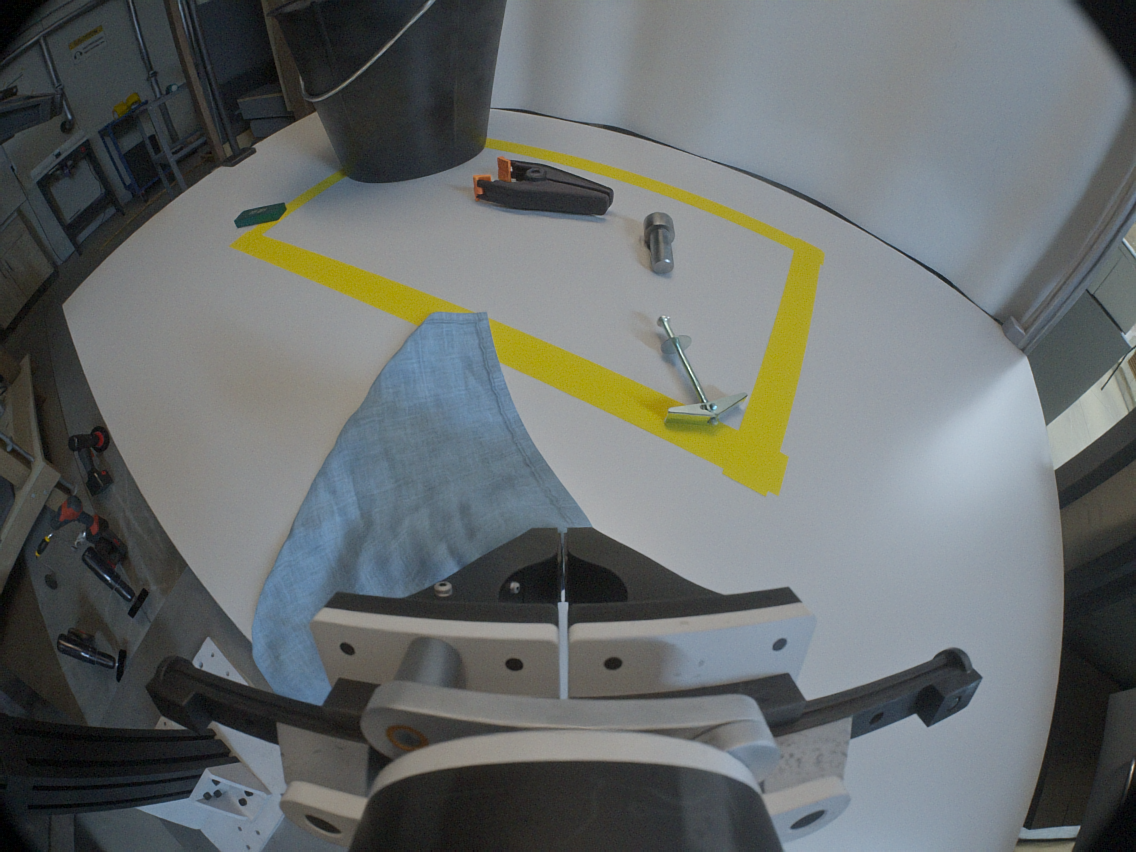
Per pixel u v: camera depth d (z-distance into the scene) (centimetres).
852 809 15.2
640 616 6.6
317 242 39.3
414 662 5.4
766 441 28.4
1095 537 42.5
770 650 6.2
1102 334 74.3
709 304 35.3
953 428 30.0
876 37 26.5
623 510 25.6
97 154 169.6
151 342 32.1
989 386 33.6
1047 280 31.4
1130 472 35.0
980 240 36.6
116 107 137.1
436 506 22.5
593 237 39.5
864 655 20.6
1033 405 33.0
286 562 21.7
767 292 36.9
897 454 28.3
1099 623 44.8
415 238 39.0
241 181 50.9
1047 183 22.8
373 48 28.6
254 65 122.4
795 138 44.5
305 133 60.5
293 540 22.6
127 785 15.0
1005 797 12.0
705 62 41.0
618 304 34.6
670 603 6.9
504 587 9.9
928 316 38.5
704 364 31.7
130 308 35.4
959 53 20.3
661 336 32.9
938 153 32.2
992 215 32.8
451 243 38.5
